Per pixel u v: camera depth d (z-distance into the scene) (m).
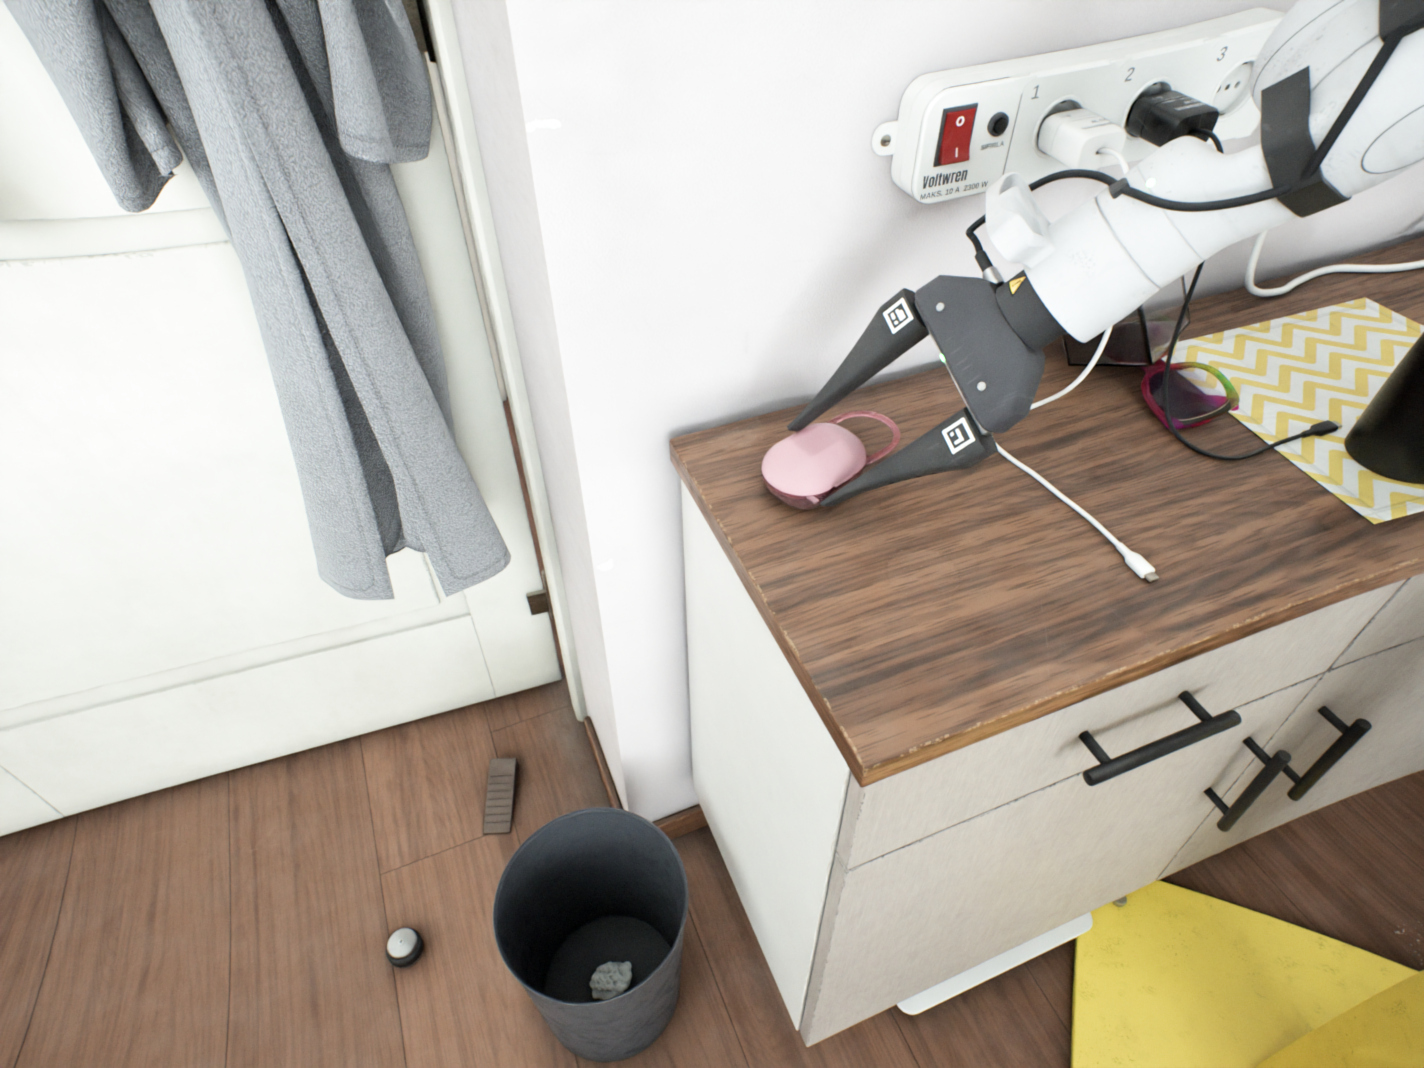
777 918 0.941
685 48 0.578
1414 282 0.946
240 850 1.294
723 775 1.001
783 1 0.583
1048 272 0.544
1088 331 0.559
